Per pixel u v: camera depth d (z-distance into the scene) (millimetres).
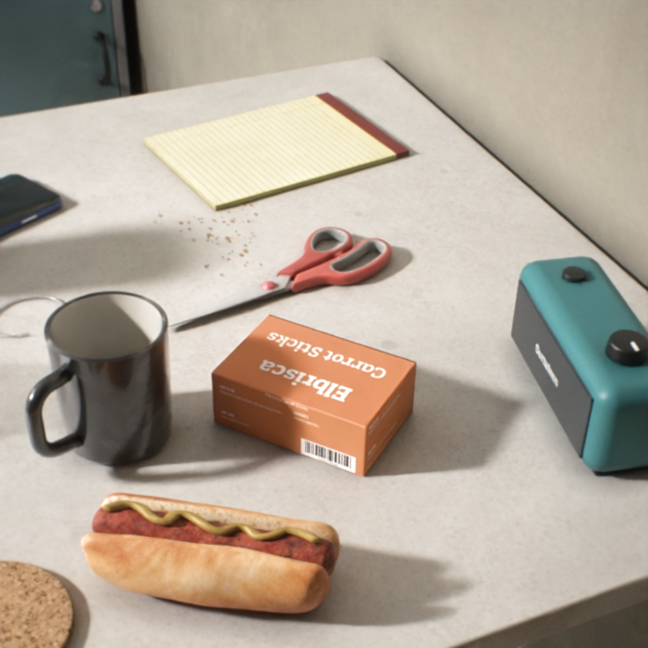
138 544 679
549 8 1025
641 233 984
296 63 1597
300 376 806
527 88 1088
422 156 1154
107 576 688
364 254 1013
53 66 2276
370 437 779
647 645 1137
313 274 967
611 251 1030
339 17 1432
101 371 740
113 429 773
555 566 737
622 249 1014
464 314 947
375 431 785
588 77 998
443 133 1194
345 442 783
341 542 748
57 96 2315
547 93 1060
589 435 778
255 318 935
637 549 750
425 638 690
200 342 908
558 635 1304
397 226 1050
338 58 1465
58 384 741
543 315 833
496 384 877
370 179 1115
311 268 981
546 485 794
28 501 769
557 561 740
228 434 826
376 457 804
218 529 686
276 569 671
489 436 831
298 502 775
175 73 2153
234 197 1071
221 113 1215
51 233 1026
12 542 740
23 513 760
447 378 882
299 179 1100
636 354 764
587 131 1018
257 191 1081
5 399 849
